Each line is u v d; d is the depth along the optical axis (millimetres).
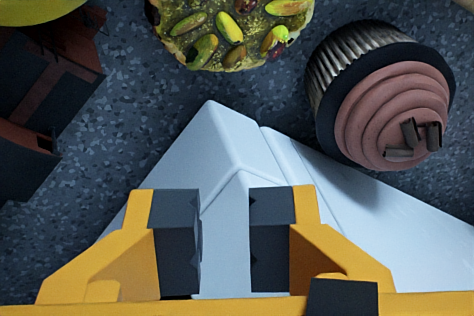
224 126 298
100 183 341
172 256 149
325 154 378
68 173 332
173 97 325
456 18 350
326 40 330
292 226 145
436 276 324
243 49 303
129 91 316
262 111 346
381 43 310
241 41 299
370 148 307
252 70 330
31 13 216
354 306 109
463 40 360
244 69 328
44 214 342
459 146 408
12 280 361
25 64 248
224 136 293
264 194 156
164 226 146
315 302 110
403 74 305
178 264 150
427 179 416
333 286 115
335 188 326
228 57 303
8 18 216
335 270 135
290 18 304
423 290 301
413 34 348
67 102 263
